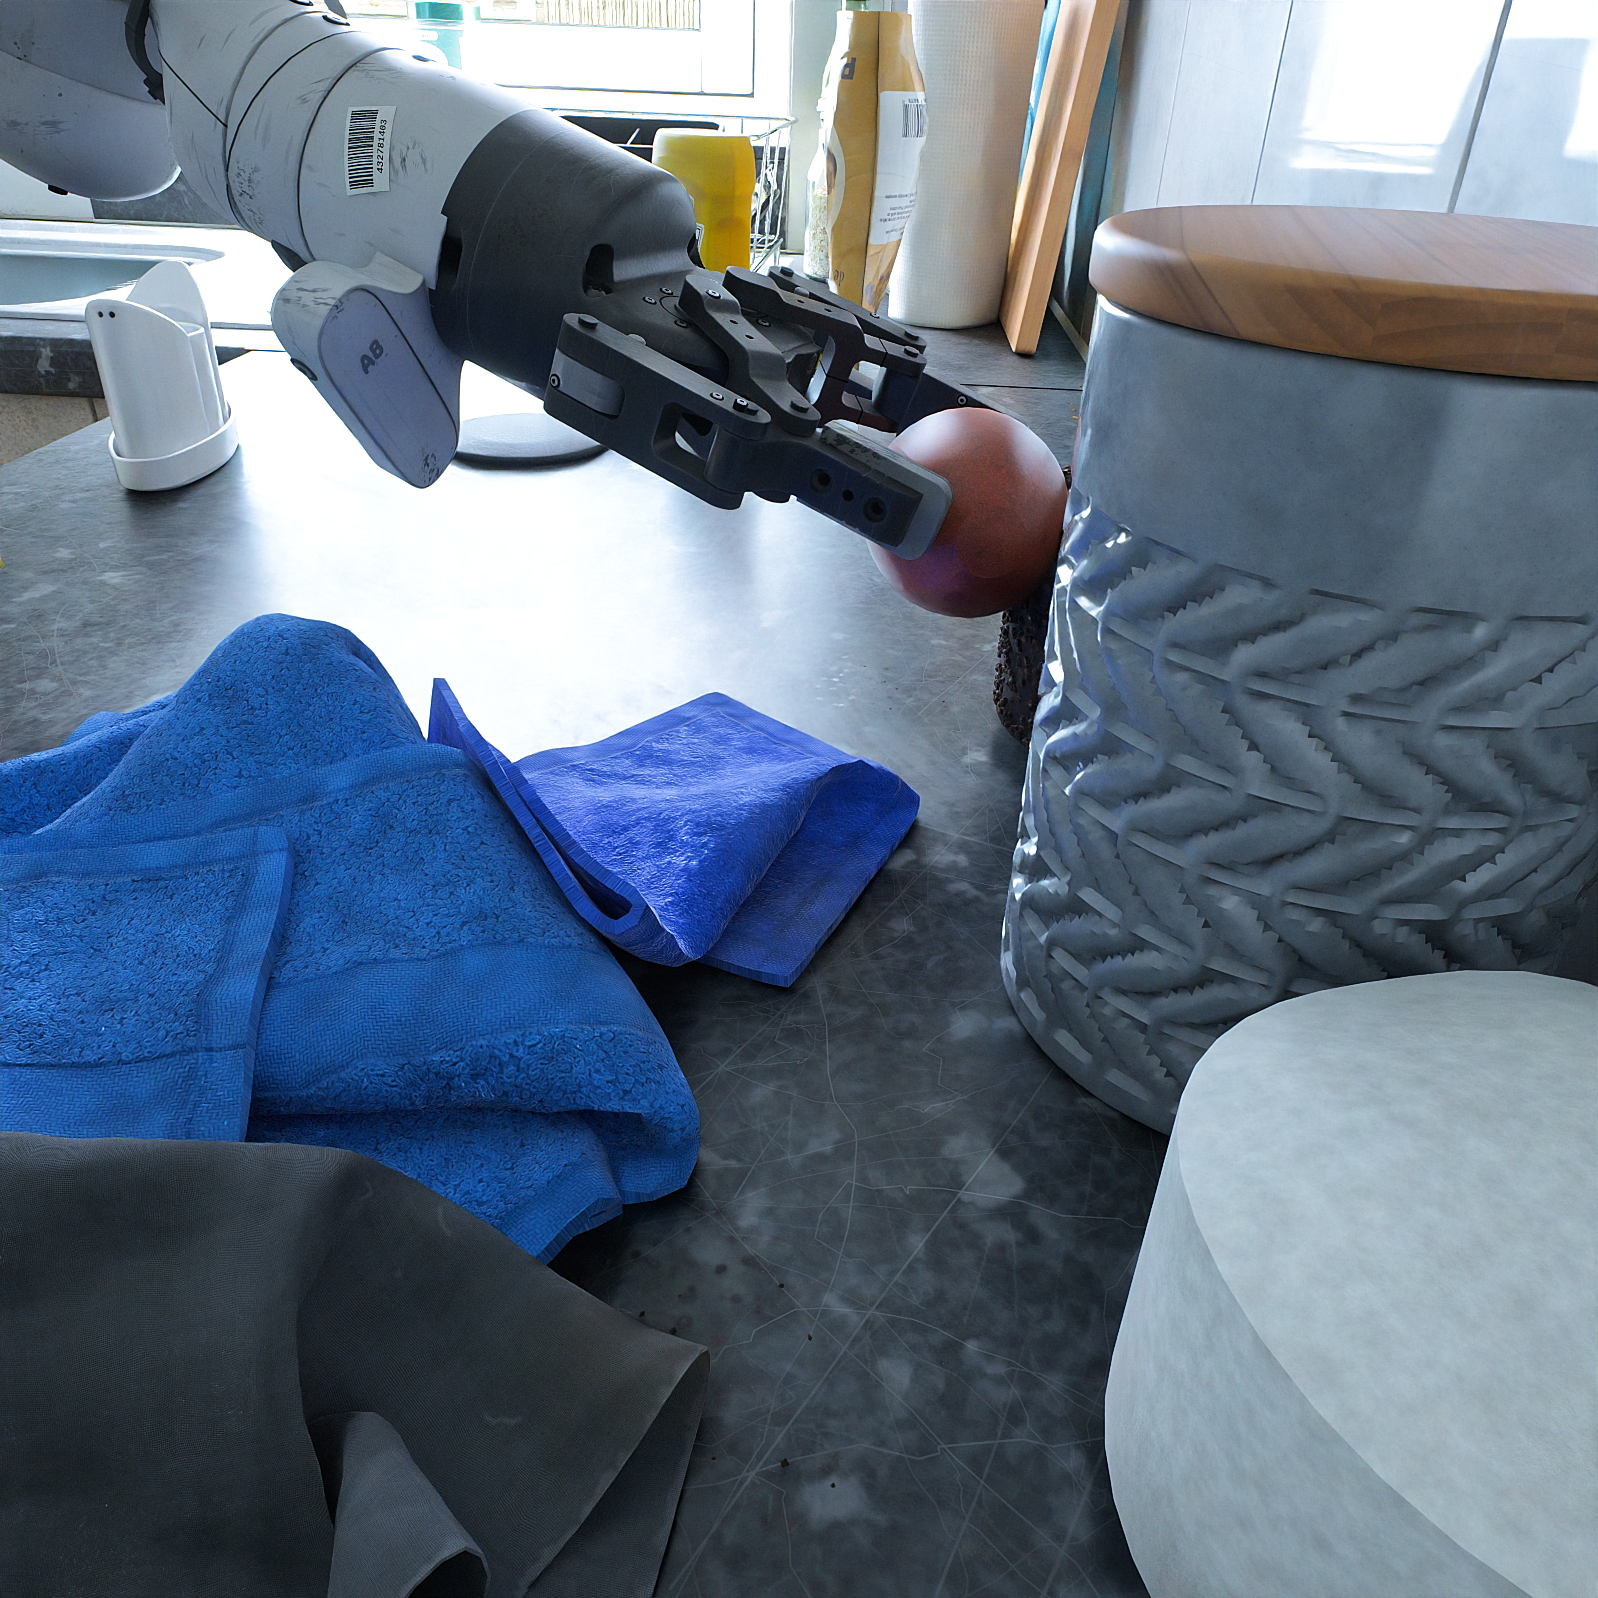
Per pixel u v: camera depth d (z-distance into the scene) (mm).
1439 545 177
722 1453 190
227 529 535
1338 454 177
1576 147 287
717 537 548
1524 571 176
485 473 617
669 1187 228
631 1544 176
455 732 306
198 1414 169
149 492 574
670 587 495
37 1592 165
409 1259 192
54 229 1312
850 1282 217
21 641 431
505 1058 222
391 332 345
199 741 281
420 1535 145
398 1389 185
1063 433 723
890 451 315
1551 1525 118
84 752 297
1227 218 225
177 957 234
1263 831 208
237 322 901
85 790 293
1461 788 195
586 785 348
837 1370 202
